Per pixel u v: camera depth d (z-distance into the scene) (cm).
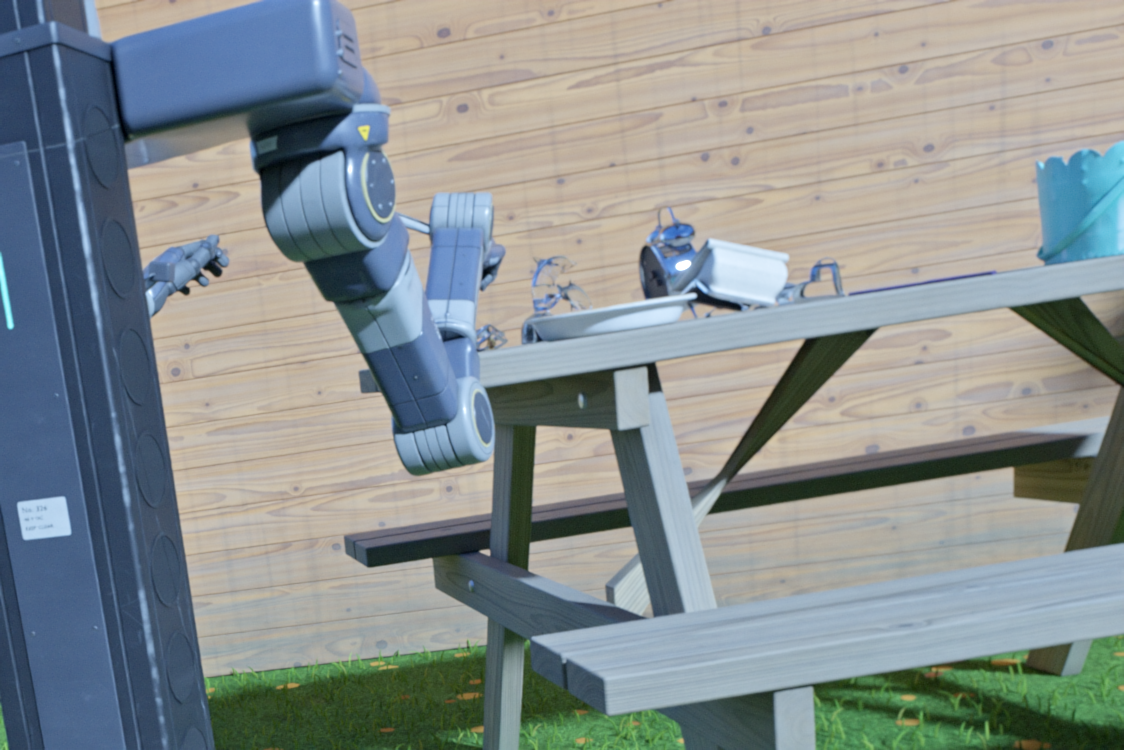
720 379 339.6
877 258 327.6
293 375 354.0
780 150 324.6
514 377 157.4
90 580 120.4
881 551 344.6
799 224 328.1
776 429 189.6
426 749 278.0
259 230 346.0
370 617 367.6
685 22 320.6
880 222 325.6
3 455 120.0
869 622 134.8
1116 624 130.6
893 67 316.9
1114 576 138.2
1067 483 257.0
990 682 264.9
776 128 323.5
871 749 234.0
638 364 158.2
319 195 124.1
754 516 346.8
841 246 328.0
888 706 259.7
